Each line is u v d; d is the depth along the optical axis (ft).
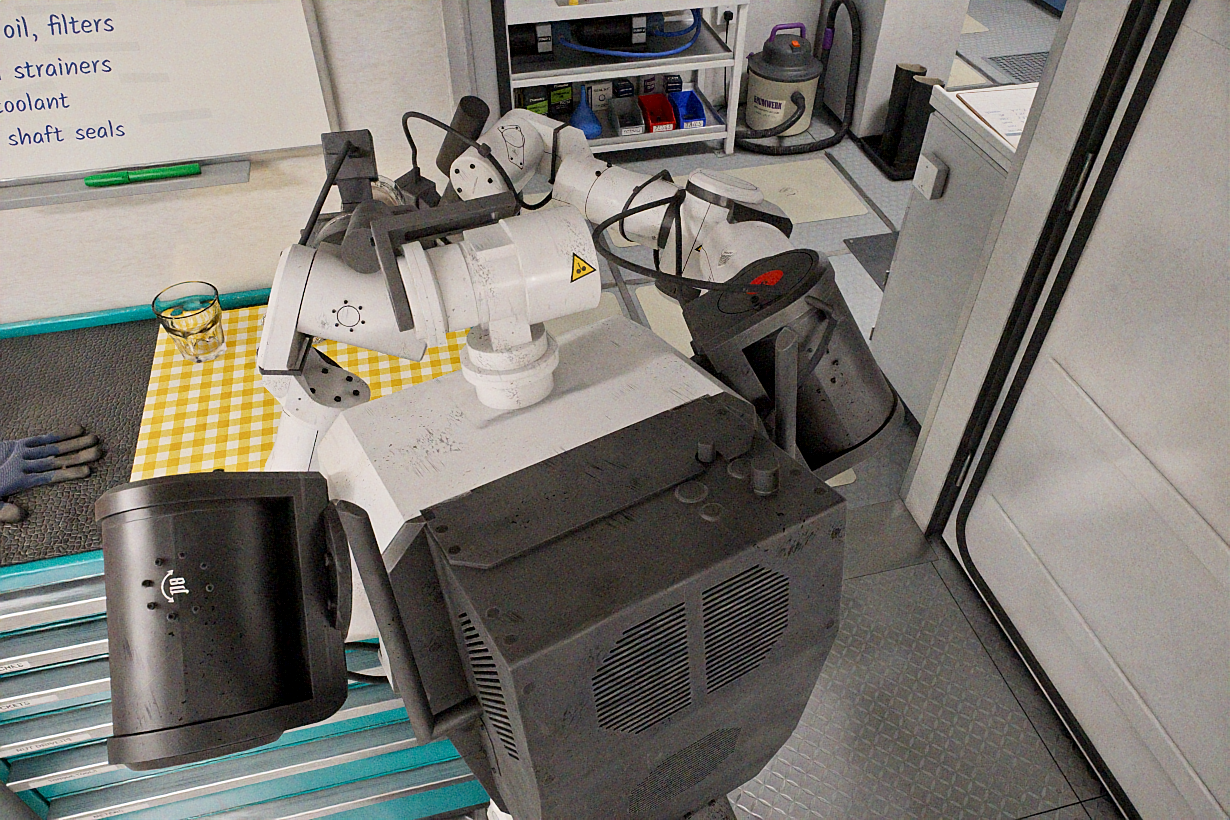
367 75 3.841
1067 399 5.541
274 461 2.435
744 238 2.612
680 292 2.759
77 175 3.785
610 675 1.435
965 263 7.014
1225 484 4.543
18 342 4.160
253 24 3.571
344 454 1.831
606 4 10.390
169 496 1.570
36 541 3.317
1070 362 5.517
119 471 3.574
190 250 4.182
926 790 5.885
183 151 3.840
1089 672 5.822
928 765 6.007
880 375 2.197
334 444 1.876
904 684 6.441
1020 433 6.121
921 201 7.480
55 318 4.208
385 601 1.505
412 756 4.845
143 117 3.707
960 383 6.536
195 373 4.001
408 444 1.789
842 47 12.353
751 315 2.022
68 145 3.710
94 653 3.478
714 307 2.176
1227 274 4.331
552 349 1.861
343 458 1.827
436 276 1.679
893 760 6.032
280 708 1.588
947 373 6.683
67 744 4.019
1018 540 6.278
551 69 11.017
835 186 11.568
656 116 12.240
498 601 1.413
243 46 3.617
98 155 3.766
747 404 1.882
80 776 4.015
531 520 1.559
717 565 1.441
